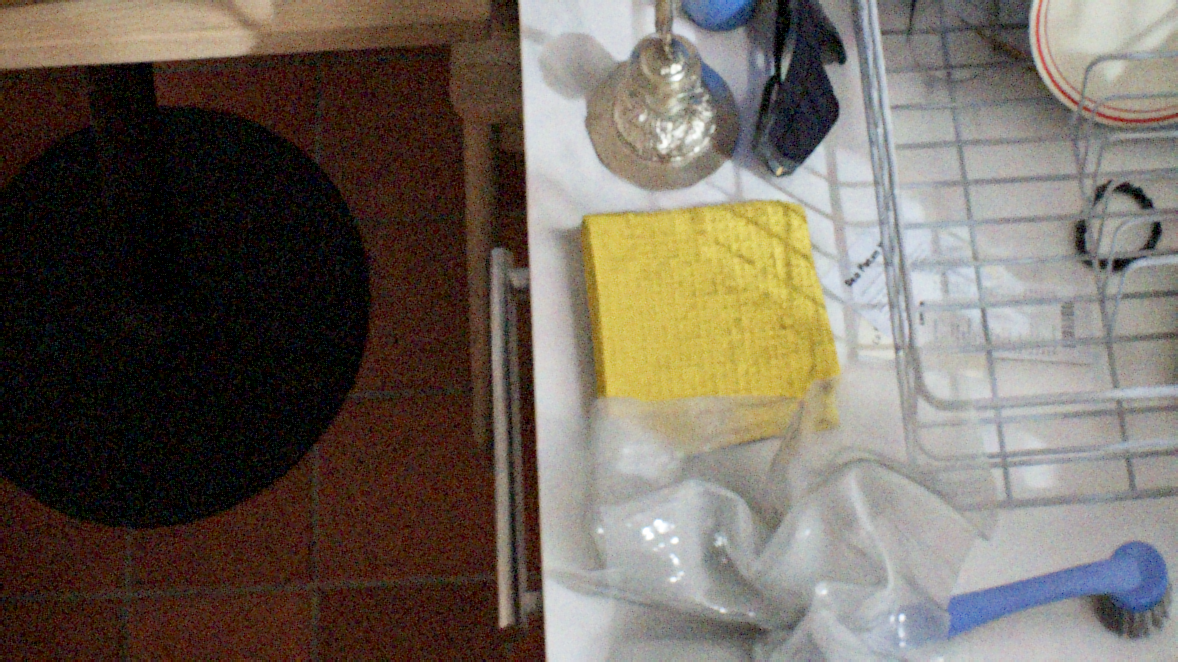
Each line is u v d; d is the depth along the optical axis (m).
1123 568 1.822
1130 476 1.881
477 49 2.725
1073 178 2.018
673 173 2.039
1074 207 2.033
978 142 2.034
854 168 2.050
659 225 1.991
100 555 2.952
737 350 1.936
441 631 2.909
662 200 2.033
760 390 1.915
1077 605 1.851
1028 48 2.108
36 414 3.033
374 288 3.149
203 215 3.179
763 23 2.125
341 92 3.303
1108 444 1.828
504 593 2.083
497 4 2.756
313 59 3.330
